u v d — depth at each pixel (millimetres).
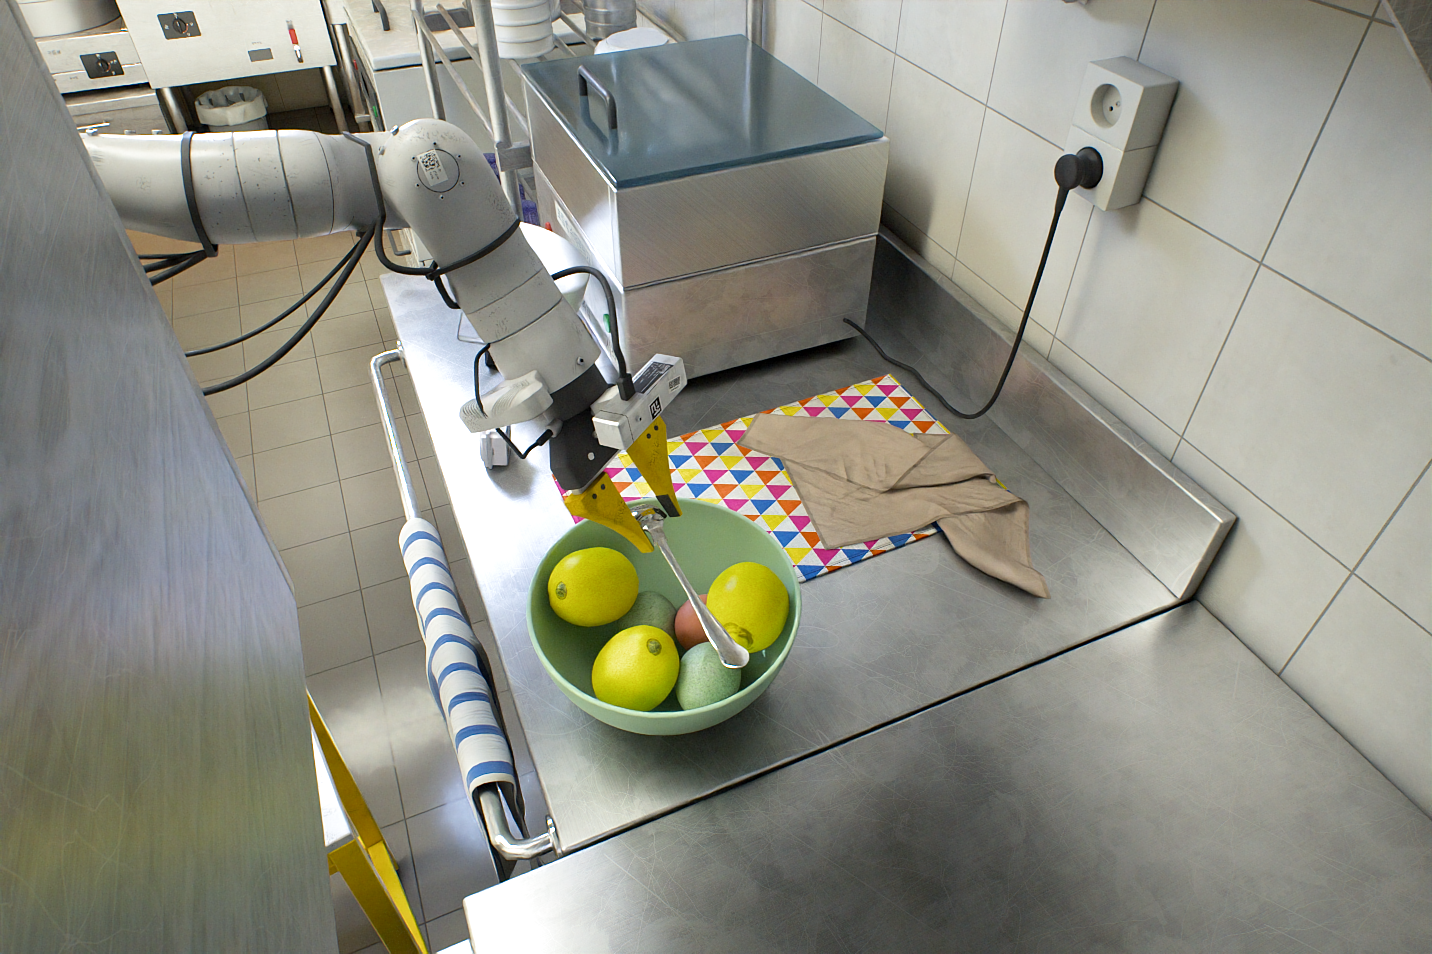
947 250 1217
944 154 1167
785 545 1022
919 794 805
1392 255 695
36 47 264
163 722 207
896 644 925
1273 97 748
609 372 1270
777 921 725
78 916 145
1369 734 826
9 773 137
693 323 1177
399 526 2231
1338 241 730
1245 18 752
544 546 1026
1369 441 752
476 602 2055
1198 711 867
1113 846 770
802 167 1095
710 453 1138
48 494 181
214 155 569
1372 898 738
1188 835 777
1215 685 888
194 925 191
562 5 2072
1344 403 763
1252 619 913
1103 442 1008
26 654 153
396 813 1685
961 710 868
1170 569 966
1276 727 854
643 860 761
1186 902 736
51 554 174
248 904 229
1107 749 837
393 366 2725
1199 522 912
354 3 2362
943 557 1013
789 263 1178
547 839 787
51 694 158
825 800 801
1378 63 668
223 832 226
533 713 866
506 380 690
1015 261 1096
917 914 729
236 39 3320
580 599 824
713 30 1705
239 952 213
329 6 3367
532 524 1051
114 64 3343
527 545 1027
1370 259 711
